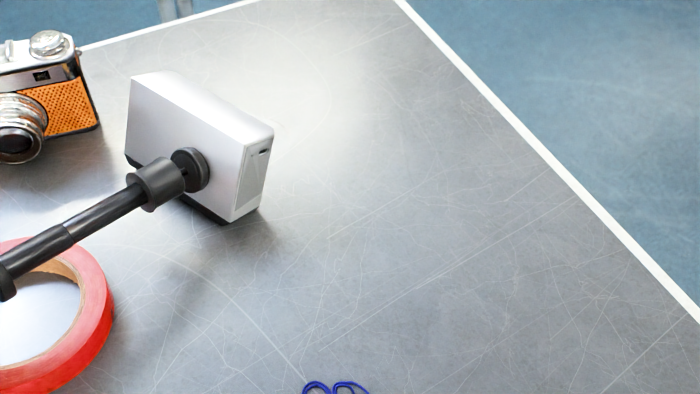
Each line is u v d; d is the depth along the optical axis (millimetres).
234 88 570
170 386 407
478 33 2001
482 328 432
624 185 1641
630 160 1691
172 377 411
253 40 609
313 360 418
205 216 487
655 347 424
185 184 458
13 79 484
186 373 412
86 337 407
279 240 474
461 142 532
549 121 1775
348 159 521
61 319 435
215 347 423
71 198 497
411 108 556
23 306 441
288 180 508
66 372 403
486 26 2022
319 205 493
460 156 523
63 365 398
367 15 632
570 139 1735
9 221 483
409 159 521
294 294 447
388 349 422
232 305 442
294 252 467
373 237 475
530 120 1778
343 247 470
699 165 1681
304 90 569
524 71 1897
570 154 1703
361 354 420
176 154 454
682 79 1878
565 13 2062
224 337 427
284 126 543
